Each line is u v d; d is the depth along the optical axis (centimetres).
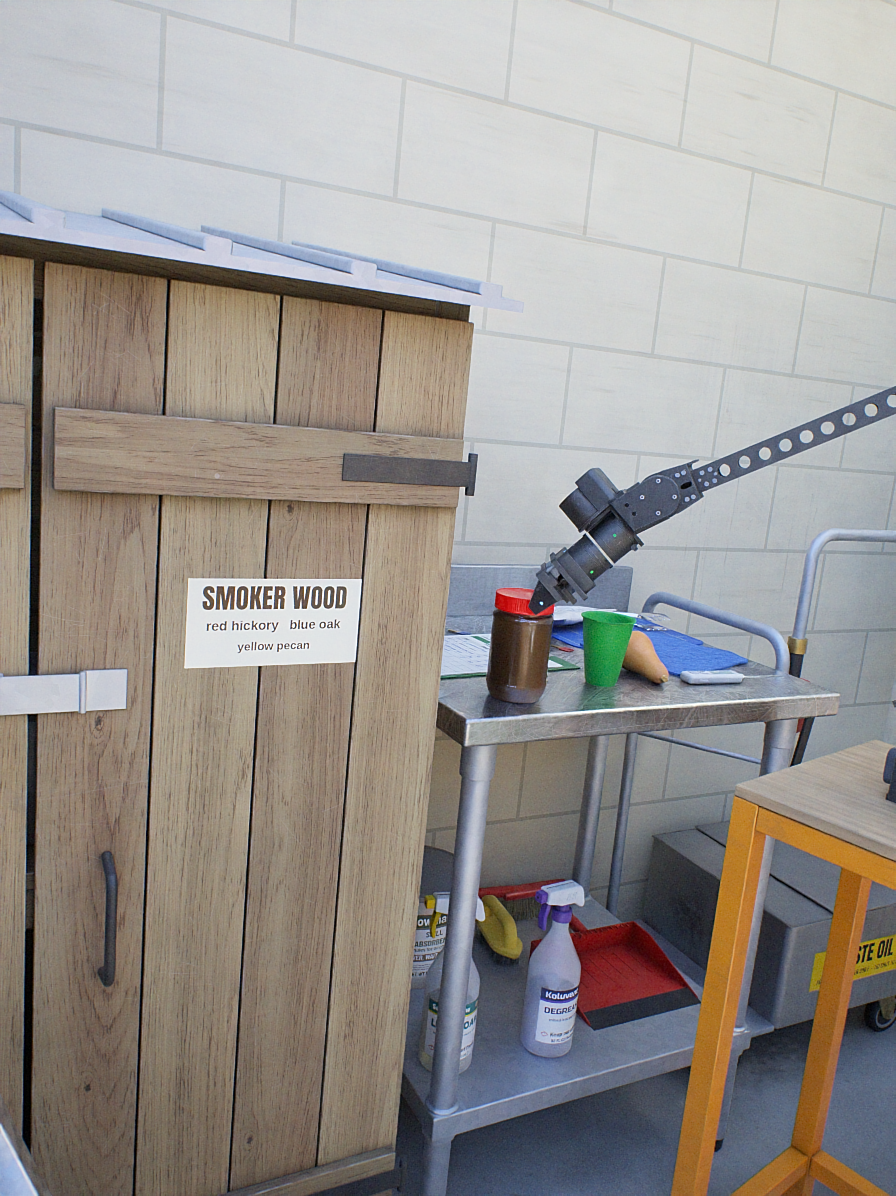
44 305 93.3
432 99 172.2
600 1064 160.0
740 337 214.9
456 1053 144.1
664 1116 185.8
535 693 136.7
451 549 119.0
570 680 151.7
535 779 214.9
